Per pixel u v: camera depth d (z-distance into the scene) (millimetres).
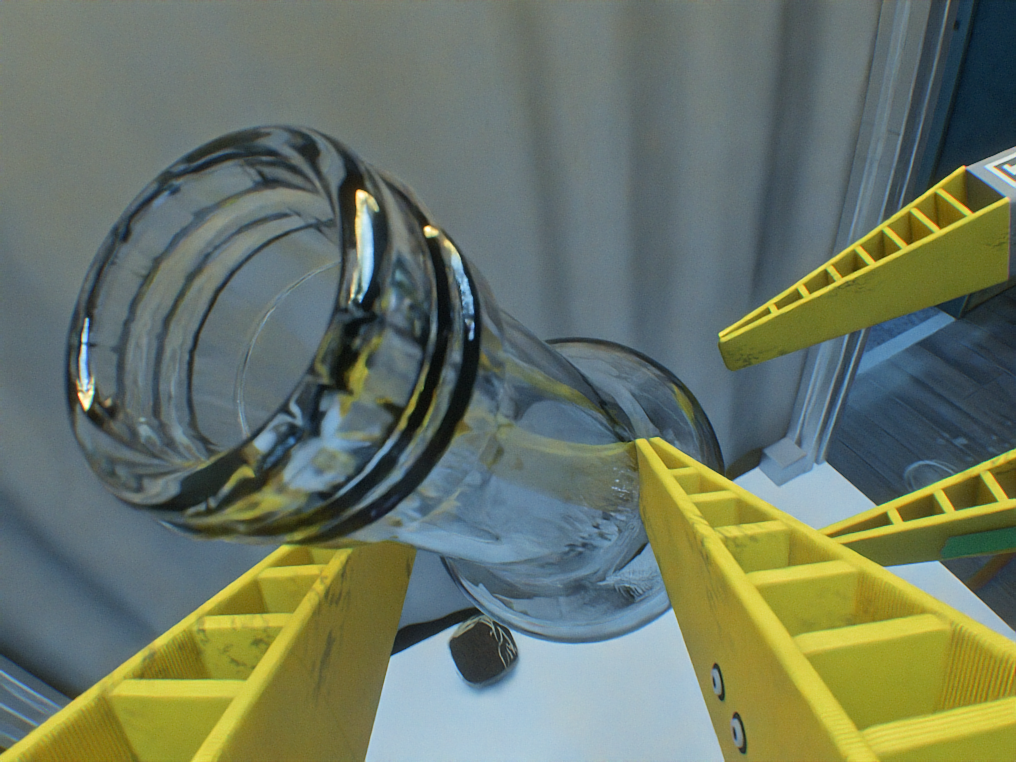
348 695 58
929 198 157
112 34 235
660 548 82
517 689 555
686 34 358
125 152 267
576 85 347
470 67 311
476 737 525
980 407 1742
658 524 82
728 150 414
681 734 504
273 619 52
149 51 244
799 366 643
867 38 413
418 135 329
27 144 237
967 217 144
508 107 329
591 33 326
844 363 580
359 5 273
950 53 1673
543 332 440
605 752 502
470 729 531
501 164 350
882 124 437
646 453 88
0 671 363
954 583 564
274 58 260
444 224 370
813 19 396
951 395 1797
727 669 52
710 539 58
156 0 232
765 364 632
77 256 274
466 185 358
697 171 424
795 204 506
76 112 244
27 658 397
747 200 449
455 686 564
